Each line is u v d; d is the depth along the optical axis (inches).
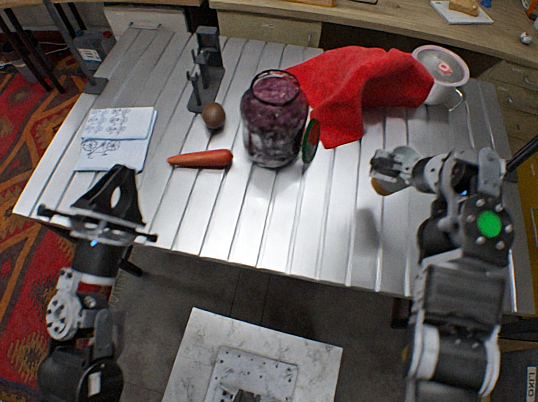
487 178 11.65
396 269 24.11
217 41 30.15
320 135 29.74
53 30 79.69
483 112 31.89
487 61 43.66
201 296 52.12
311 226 25.67
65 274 12.82
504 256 10.58
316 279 24.18
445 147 29.56
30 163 63.63
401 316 50.88
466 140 30.04
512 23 41.62
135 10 47.94
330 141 29.42
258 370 30.67
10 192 60.39
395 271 24.04
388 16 40.11
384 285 23.54
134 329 49.45
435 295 10.86
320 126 27.64
